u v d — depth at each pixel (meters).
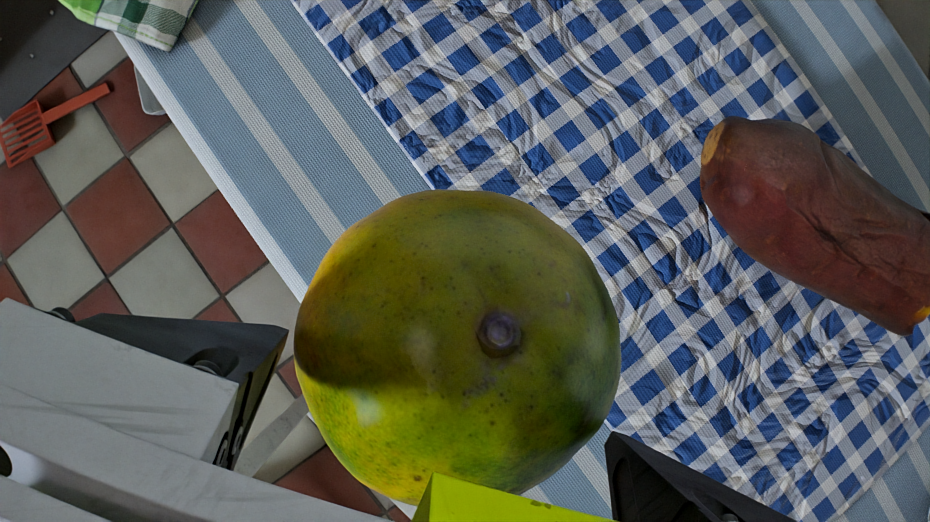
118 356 0.104
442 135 0.337
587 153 0.341
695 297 0.342
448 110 0.338
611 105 0.342
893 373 0.347
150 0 0.319
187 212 1.187
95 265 1.174
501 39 0.340
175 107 0.334
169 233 1.183
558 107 0.341
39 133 1.174
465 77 0.338
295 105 0.335
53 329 0.103
